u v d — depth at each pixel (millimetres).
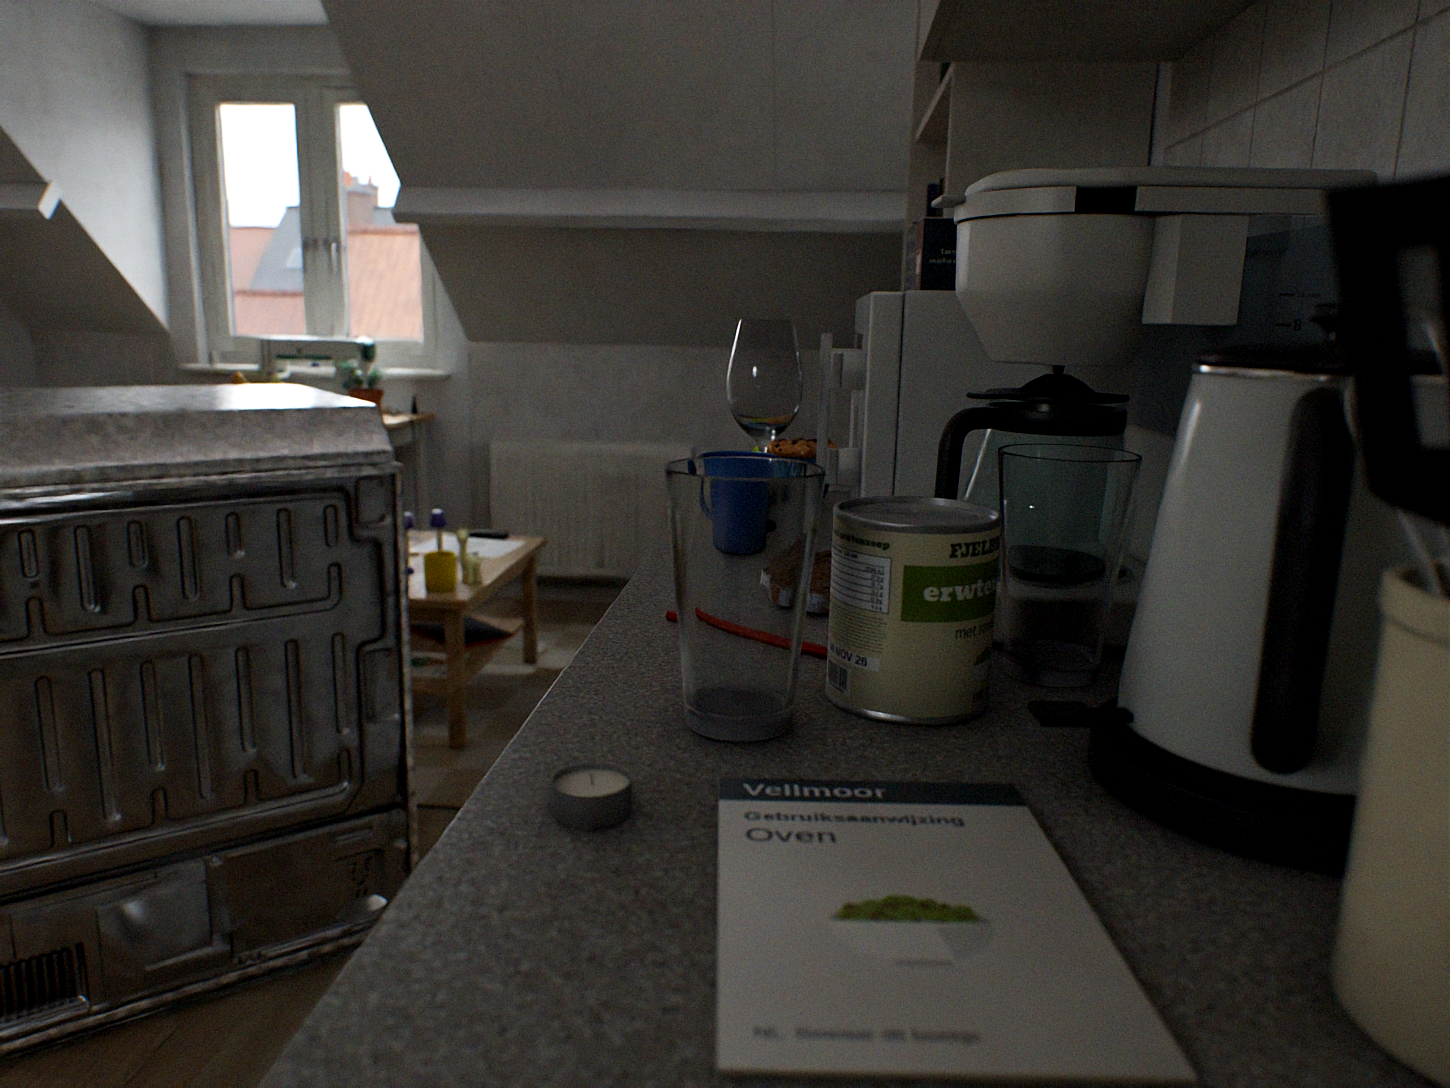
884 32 2757
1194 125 1261
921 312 973
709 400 4047
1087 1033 345
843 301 3706
